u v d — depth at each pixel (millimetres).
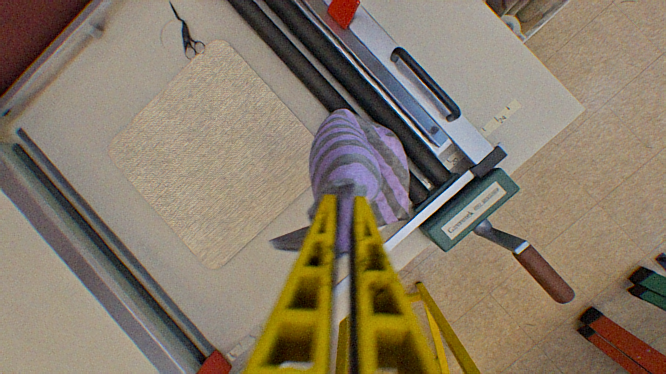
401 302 69
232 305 548
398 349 69
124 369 567
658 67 1310
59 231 489
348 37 453
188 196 544
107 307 486
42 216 490
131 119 551
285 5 487
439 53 508
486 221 464
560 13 1333
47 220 490
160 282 557
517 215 1372
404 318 66
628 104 1324
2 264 579
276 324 64
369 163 192
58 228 489
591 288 1358
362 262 79
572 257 1360
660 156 1320
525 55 498
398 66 453
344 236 92
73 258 488
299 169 527
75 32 510
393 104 463
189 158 541
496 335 1395
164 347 484
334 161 168
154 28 543
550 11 1183
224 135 535
